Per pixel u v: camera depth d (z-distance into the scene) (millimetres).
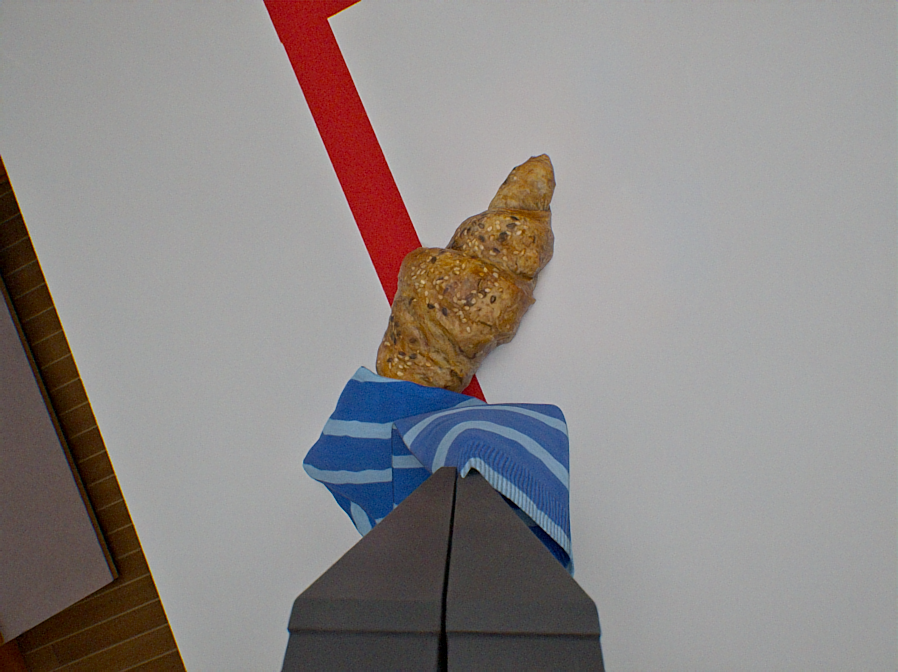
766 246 278
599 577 290
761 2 279
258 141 319
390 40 308
